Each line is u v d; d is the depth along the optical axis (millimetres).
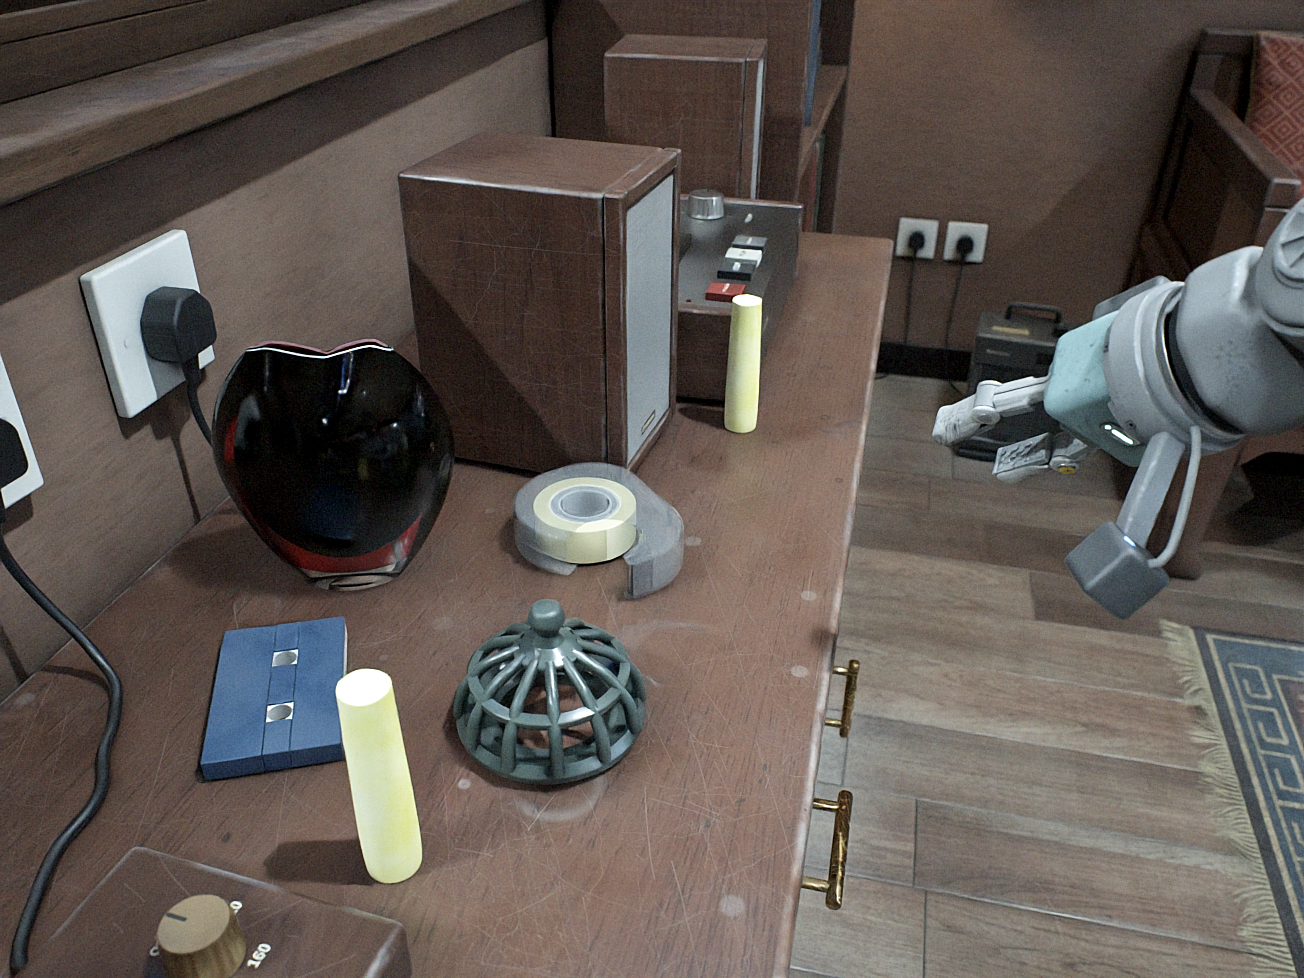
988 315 2267
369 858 453
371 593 634
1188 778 1538
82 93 582
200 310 631
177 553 667
